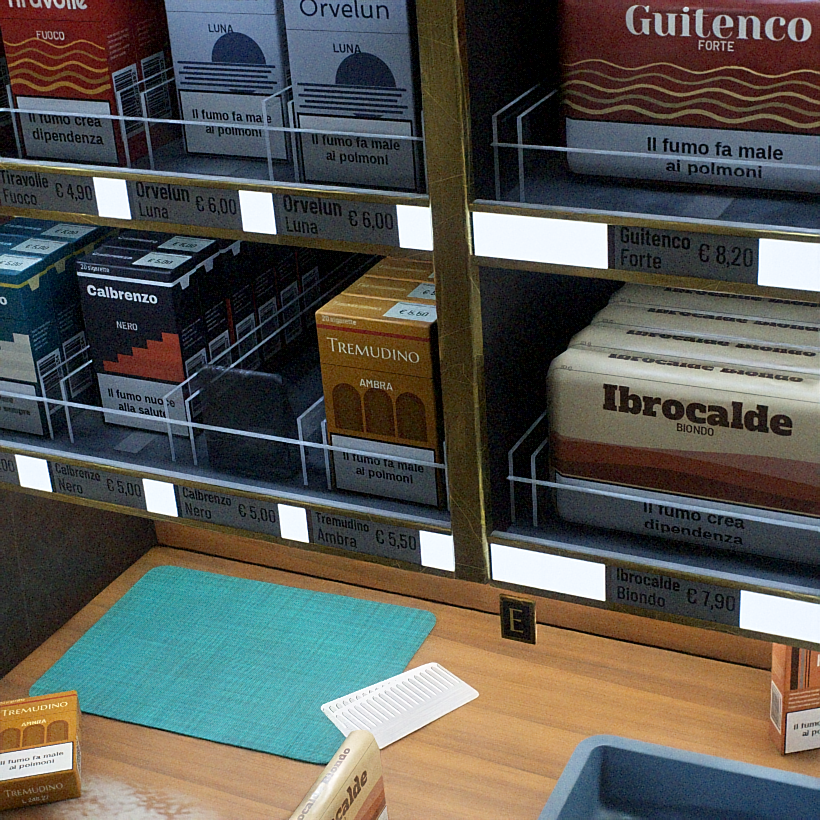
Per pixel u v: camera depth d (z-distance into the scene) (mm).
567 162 627
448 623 1149
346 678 1094
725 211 589
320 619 1162
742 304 678
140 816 981
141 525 1256
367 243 622
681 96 591
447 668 1100
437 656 1113
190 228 657
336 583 1208
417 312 670
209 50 671
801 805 902
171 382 762
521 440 676
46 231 798
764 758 990
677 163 603
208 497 720
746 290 559
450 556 673
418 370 668
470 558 664
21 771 994
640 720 1033
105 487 747
